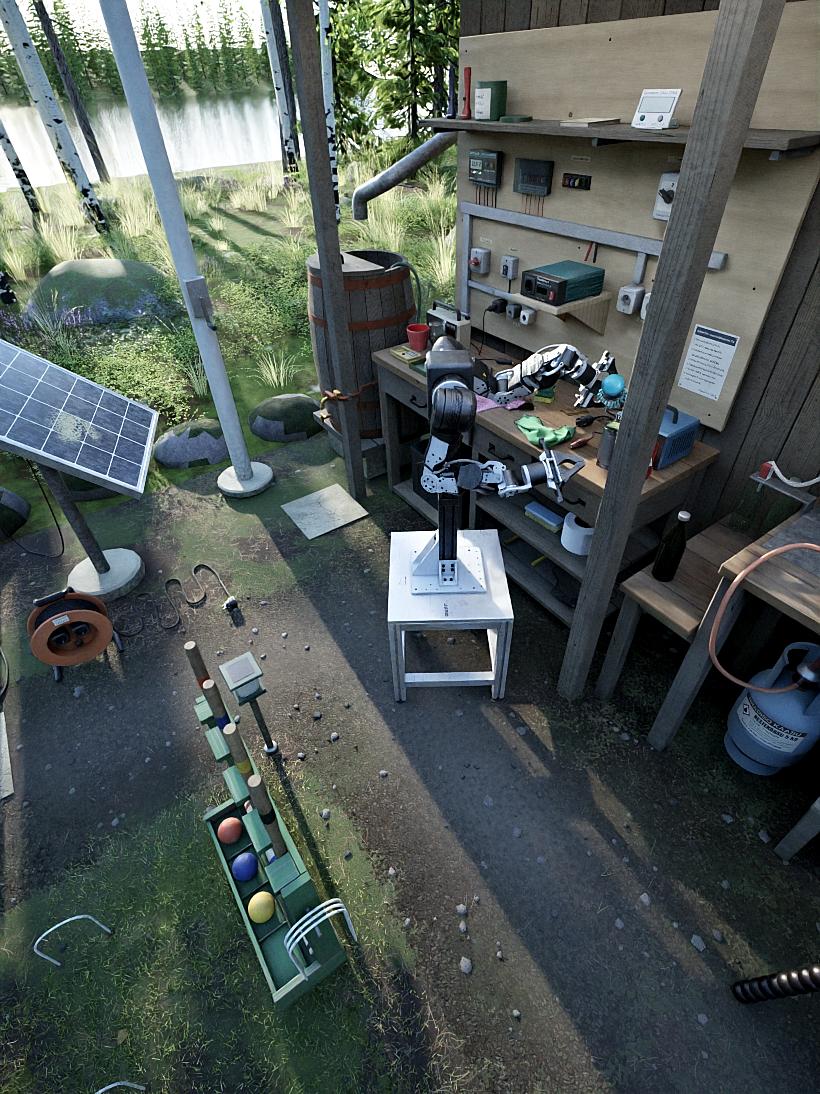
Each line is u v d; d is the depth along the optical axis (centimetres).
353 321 263.5
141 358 405.1
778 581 129.4
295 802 179.2
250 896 153.0
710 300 168.1
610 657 189.3
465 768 186.1
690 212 102.1
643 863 162.2
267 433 355.7
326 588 253.7
